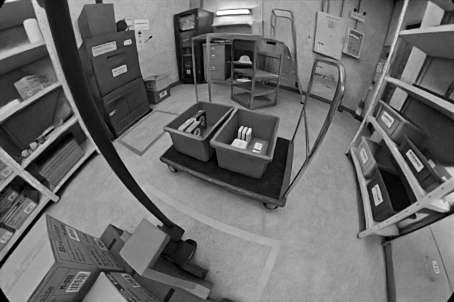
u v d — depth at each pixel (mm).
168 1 1364
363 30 952
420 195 187
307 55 1884
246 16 1781
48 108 571
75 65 79
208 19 1884
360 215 654
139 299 216
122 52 941
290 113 1780
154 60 1929
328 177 980
